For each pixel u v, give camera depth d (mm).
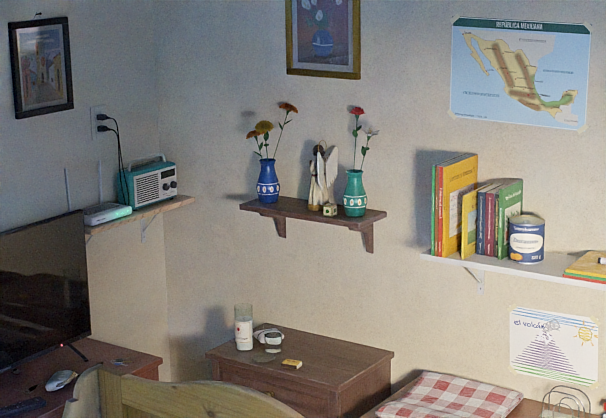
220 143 3929
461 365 3561
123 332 4060
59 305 3557
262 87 3774
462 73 3343
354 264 3714
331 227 3735
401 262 3607
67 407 2532
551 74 3186
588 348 3300
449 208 3244
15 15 3470
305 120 3703
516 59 3236
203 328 4162
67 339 3605
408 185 3532
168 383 2451
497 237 3239
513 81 3256
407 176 3527
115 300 4004
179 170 4064
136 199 3829
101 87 3816
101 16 3774
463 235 3227
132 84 3939
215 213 4010
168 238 4167
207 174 3993
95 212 3700
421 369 3651
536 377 3419
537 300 3362
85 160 3796
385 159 3560
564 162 3221
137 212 3830
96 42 3770
